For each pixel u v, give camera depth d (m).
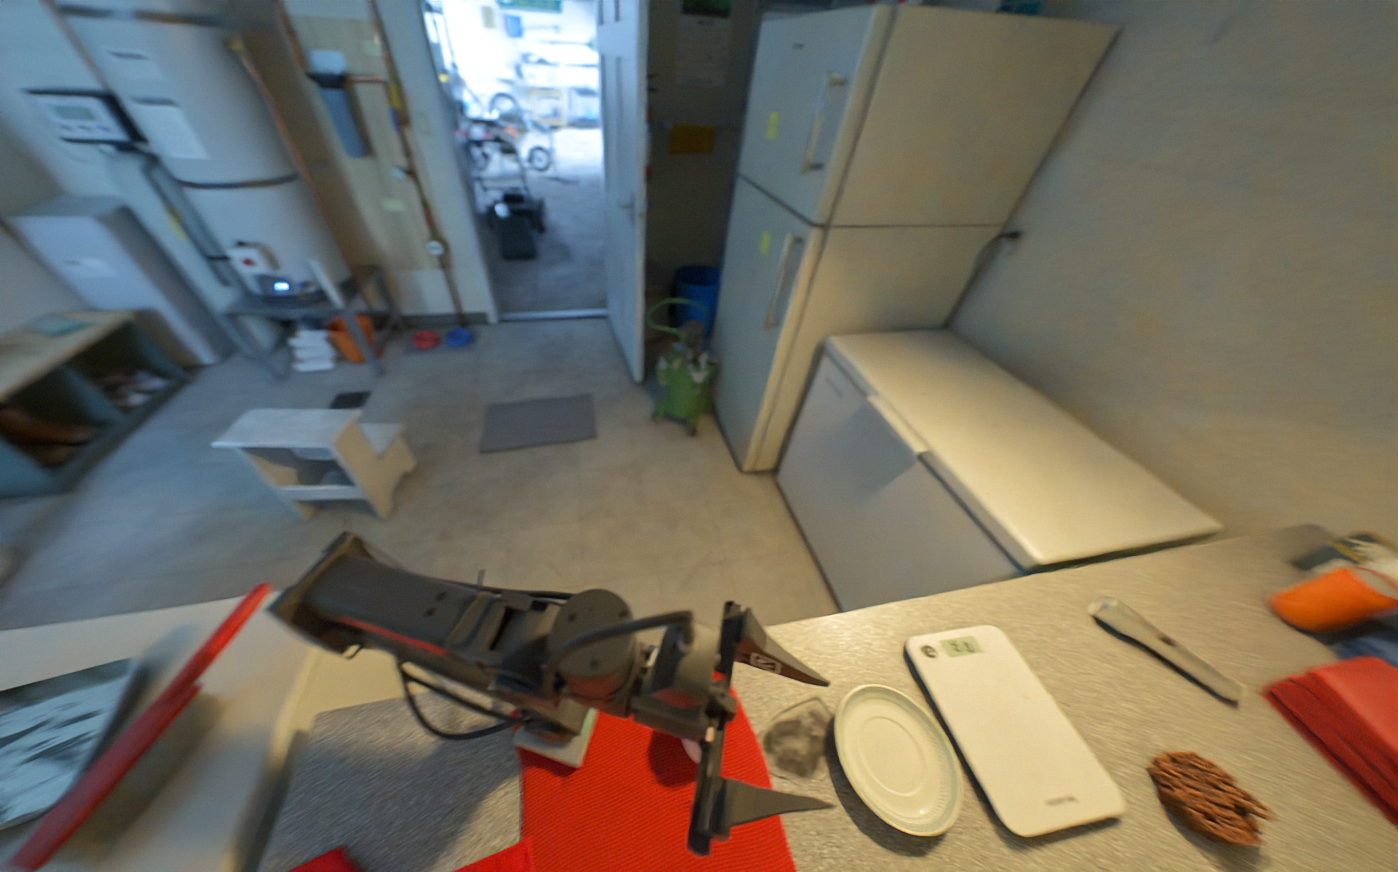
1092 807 0.481
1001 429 1.114
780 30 1.313
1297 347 0.851
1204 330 0.976
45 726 0.497
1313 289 0.826
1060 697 0.582
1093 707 0.575
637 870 0.438
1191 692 0.595
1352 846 0.481
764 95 1.457
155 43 1.510
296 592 0.368
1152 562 0.756
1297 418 0.859
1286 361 0.866
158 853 0.427
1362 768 0.516
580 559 1.682
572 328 3.073
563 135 9.928
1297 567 0.761
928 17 0.948
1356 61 0.759
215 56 1.625
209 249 2.197
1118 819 0.488
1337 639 0.665
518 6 9.388
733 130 2.407
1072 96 1.125
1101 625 0.663
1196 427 1.004
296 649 0.574
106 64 1.530
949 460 1.016
